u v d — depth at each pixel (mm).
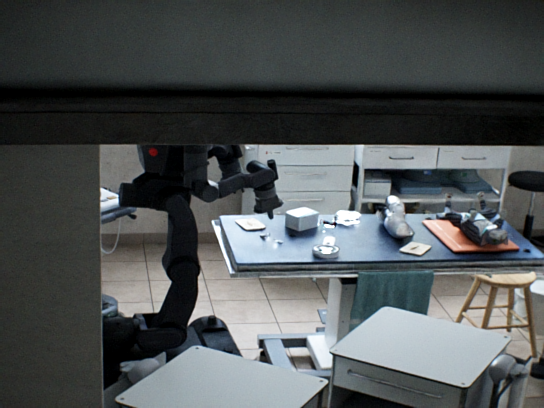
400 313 3552
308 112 1543
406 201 5988
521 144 1616
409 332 3408
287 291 5734
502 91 1651
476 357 3249
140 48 1537
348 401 3450
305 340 4955
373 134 1572
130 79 1554
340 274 4254
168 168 4196
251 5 1537
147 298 5557
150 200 4282
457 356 3251
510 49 1624
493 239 4372
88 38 1520
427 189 6070
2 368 1654
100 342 1661
